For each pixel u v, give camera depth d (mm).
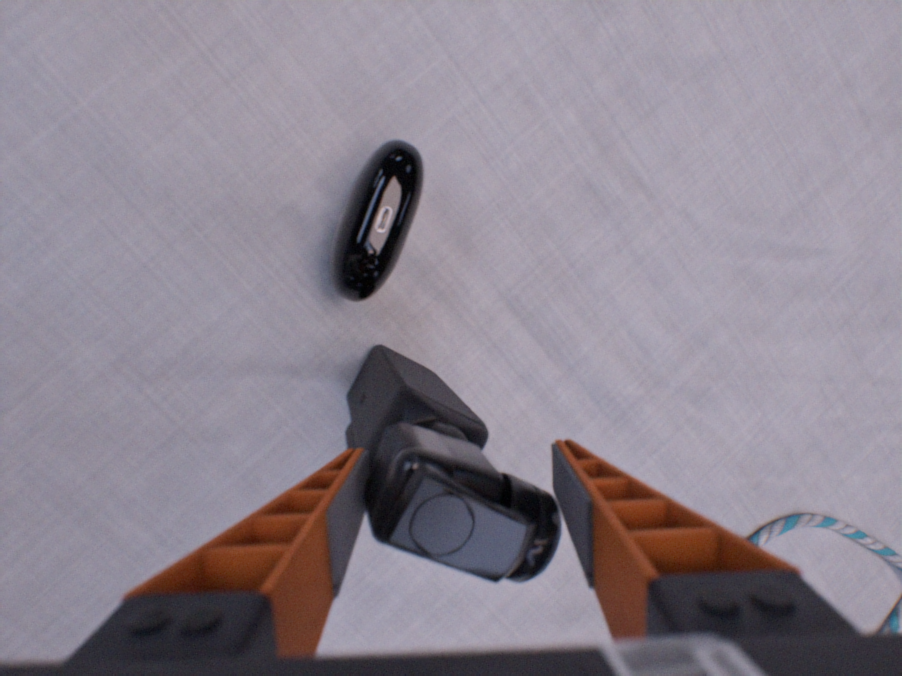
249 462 238
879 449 321
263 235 226
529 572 125
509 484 129
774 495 307
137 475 229
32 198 206
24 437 217
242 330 230
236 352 231
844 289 298
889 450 322
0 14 195
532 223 252
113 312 218
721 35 259
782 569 71
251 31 214
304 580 85
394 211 194
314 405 241
